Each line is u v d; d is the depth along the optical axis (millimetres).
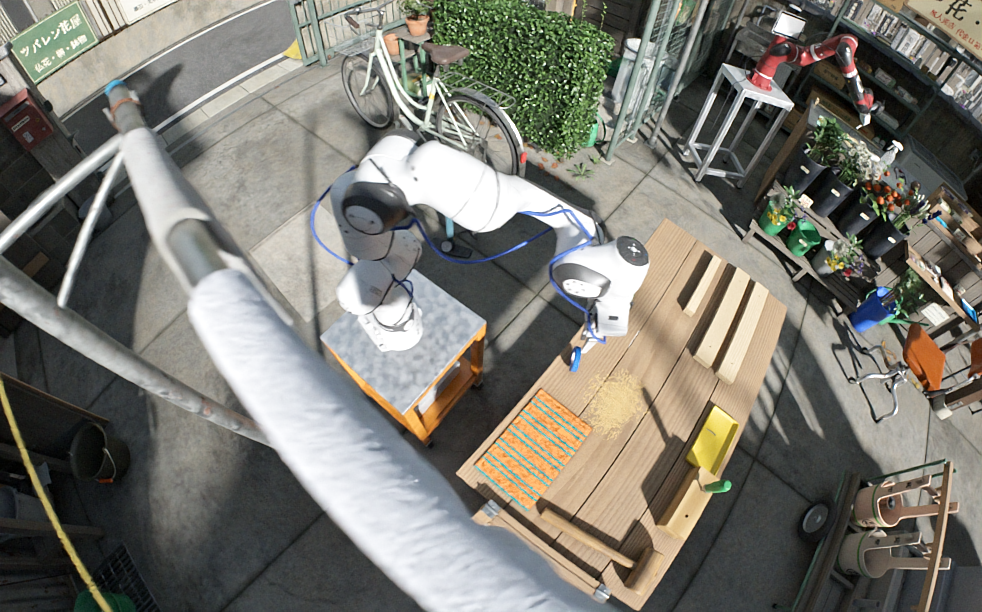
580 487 928
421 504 135
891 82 2182
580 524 877
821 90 2887
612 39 1881
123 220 2276
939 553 718
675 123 3159
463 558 123
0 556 667
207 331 167
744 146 3111
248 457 1549
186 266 188
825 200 1999
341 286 860
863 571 992
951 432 1664
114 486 1330
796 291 2251
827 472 1600
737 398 1067
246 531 1364
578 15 3792
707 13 2558
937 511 902
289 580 1279
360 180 594
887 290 1916
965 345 2088
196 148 2729
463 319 1256
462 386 1608
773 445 1700
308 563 1335
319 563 1342
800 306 2187
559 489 924
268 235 2241
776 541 1426
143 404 1595
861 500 1244
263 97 3134
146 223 2265
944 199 1548
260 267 2112
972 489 1410
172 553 1231
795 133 2268
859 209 1840
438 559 121
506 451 969
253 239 2220
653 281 1280
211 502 1404
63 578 957
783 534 1442
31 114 1368
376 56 2337
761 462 1653
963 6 814
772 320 1225
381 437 156
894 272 1994
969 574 801
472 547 128
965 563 1145
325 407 152
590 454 976
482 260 841
